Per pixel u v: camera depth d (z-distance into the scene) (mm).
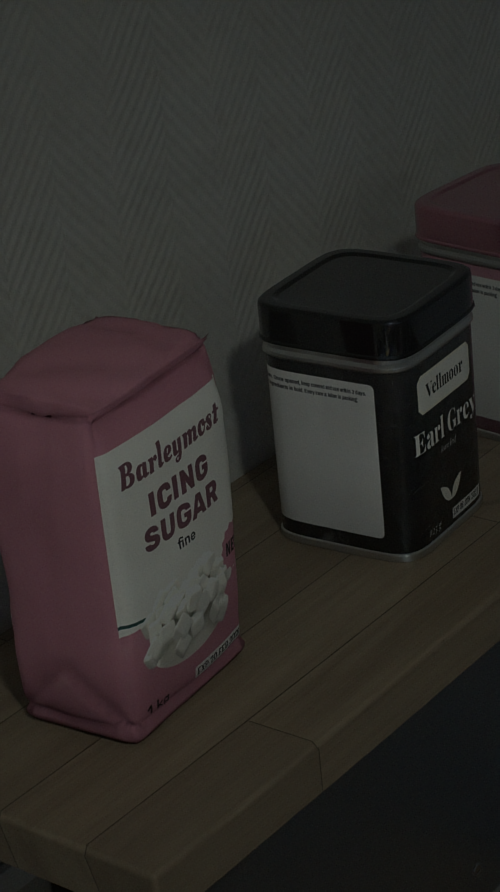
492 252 1026
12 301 917
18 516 825
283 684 884
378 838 1237
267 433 1082
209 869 799
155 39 958
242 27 1006
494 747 1328
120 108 949
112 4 931
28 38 894
